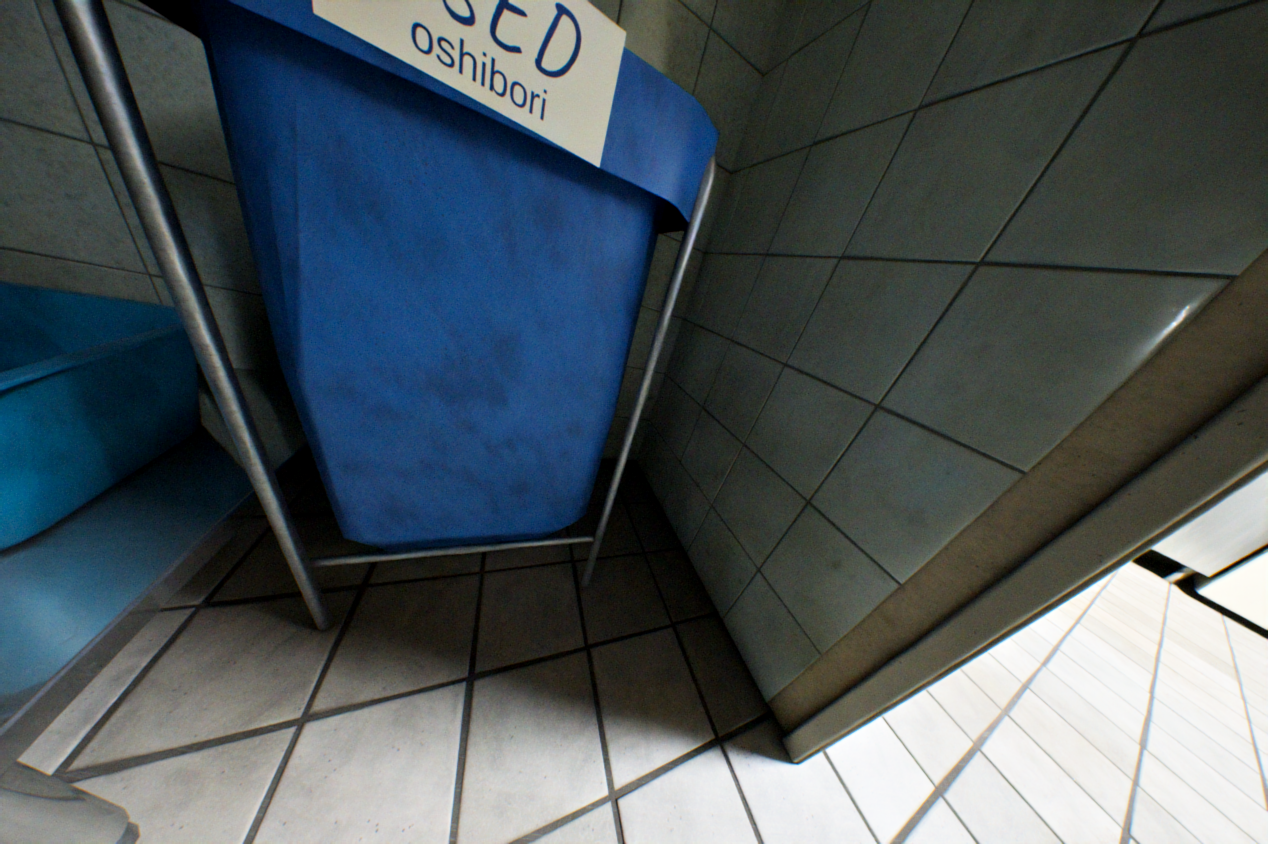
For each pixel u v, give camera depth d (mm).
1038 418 228
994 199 256
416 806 274
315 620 346
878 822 359
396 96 176
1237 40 164
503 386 287
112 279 398
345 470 272
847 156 381
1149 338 187
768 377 478
